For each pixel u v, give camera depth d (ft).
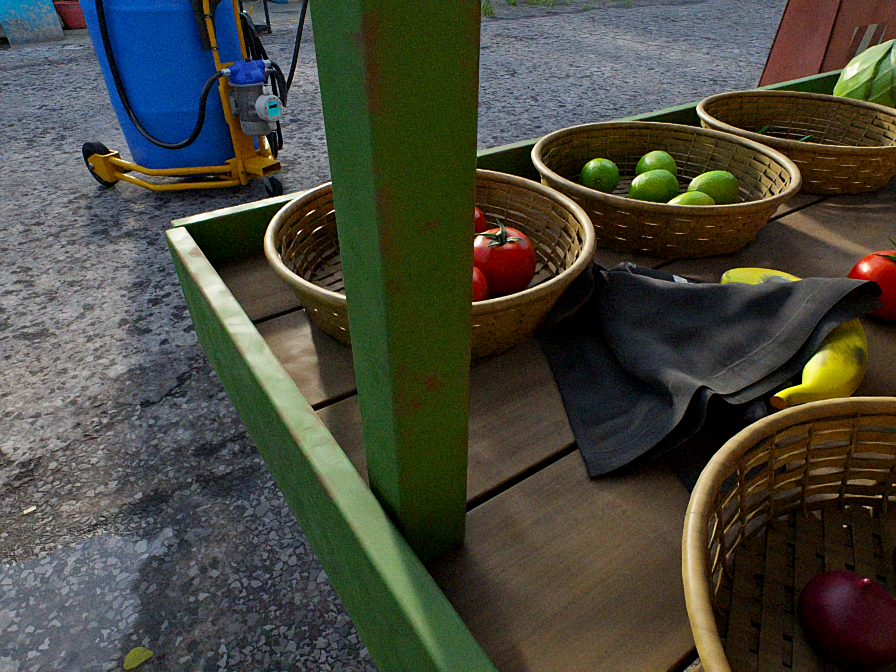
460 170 0.572
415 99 0.505
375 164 0.520
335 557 1.005
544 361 1.359
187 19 6.280
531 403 1.241
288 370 1.334
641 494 1.044
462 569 0.924
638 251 1.765
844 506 1.000
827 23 5.352
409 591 0.737
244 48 6.657
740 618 0.845
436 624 0.703
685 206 1.591
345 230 0.632
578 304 1.403
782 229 1.938
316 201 1.693
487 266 1.487
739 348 1.286
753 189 2.020
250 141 7.236
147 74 6.441
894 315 1.432
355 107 0.512
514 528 0.986
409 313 0.629
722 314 1.357
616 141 2.284
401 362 0.660
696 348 1.308
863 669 0.760
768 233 1.913
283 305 1.559
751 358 1.265
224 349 1.333
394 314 0.618
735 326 1.330
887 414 0.955
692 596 0.676
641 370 1.202
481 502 1.057
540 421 1.197
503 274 1.486
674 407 1.110
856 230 1.931
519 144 2.209
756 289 1.373
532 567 0.927
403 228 0.568
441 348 0.687
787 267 1.725
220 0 6.270
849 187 2.143
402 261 0.587
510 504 1.027
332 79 0.532
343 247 0.654
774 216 2.025
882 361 1.357
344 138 0.553
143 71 6.423
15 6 16.259
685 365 1.251
